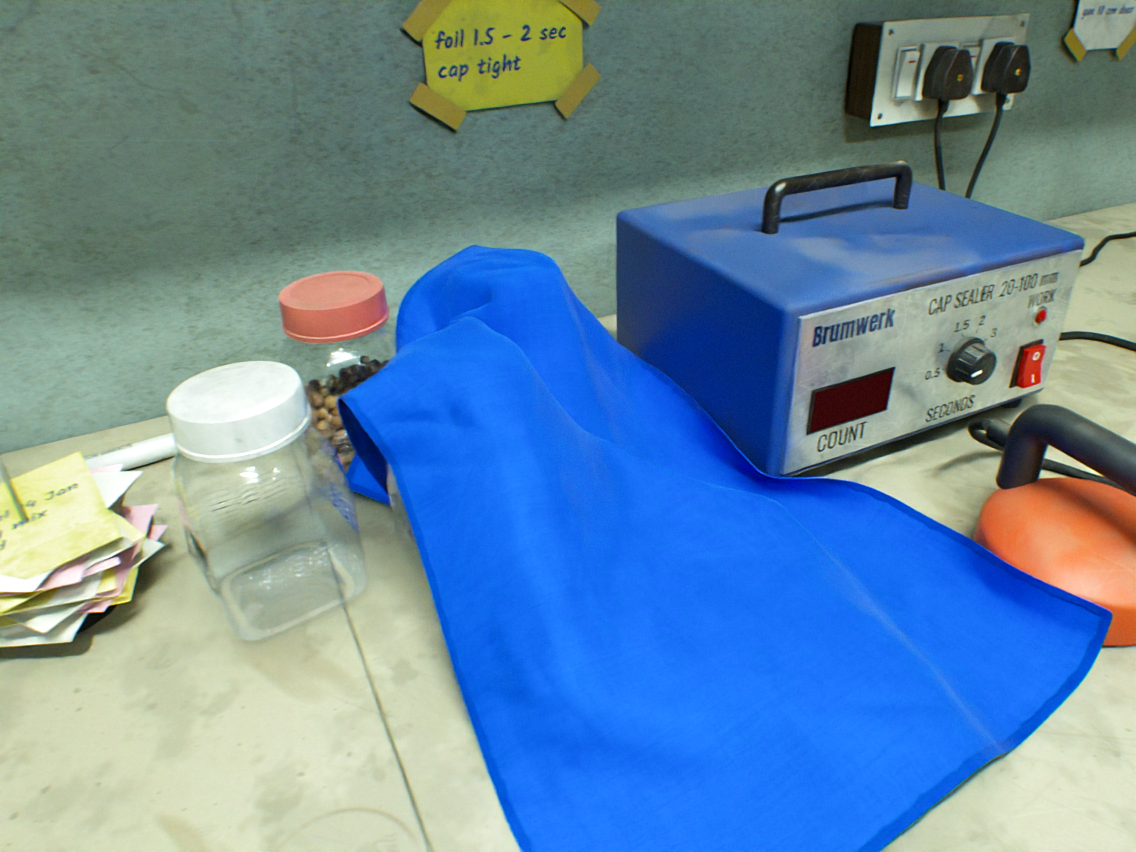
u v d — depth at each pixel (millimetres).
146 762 373
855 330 489
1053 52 887
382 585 474
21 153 533
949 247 537
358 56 596
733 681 358
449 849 335
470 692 382
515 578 380
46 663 426
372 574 482
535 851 332
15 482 477
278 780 364
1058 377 660
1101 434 418
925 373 536
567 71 662
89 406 627
